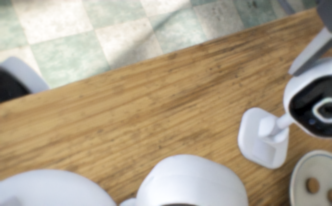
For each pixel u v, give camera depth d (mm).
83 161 260
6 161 237
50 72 1057
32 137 248
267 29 387
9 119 244
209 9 1416
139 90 296
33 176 72
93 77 281
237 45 361
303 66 266
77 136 262
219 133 321
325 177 359
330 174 363
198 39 1349
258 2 1559
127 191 268
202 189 175
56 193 71
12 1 1062
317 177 354
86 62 1118
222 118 327
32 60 1042
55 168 249
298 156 358
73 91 270
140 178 276
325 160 358
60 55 1085
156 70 309
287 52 392
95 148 266
